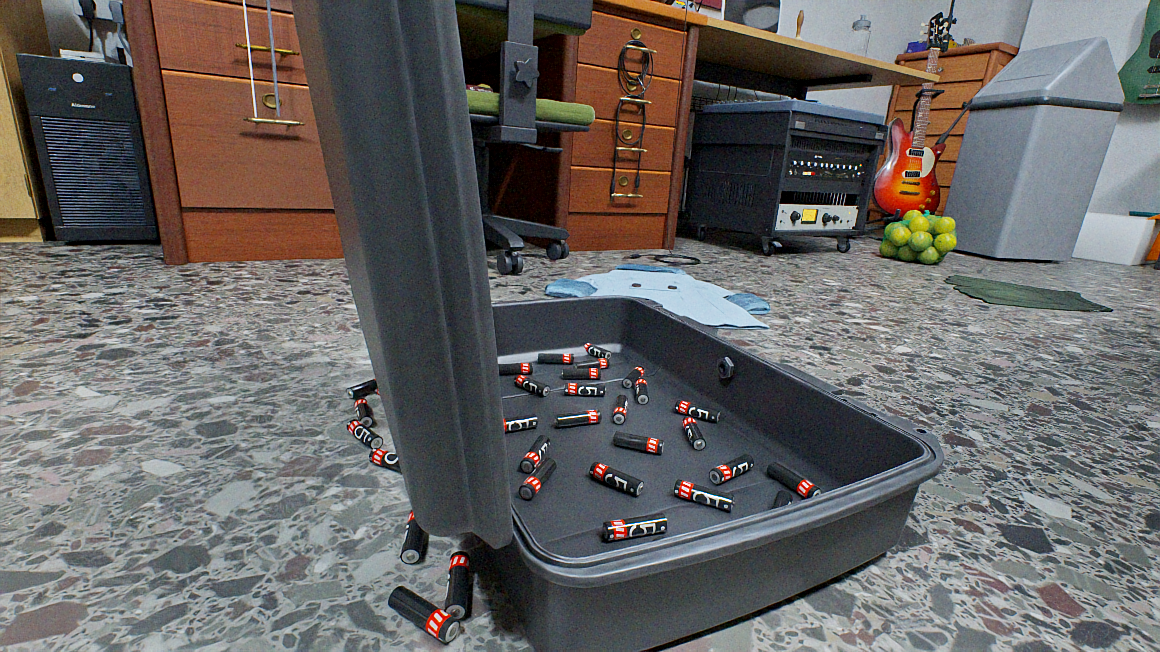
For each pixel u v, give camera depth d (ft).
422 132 0.603
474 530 0.843
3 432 1.726
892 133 8.941
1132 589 1.374
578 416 1.916
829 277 5.355
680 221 8.813
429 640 1.097
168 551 1.283
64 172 4.742
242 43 3.909
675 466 1.709
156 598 1.152
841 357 2.996
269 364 2.384
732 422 1.972
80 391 2.026
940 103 10.803
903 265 6.450
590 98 5.396
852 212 6.975
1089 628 1.241
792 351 3.041
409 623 1.133
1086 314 4.488
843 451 1.577
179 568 1.235
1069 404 2.550
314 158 4.343
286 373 2.305
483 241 0.622
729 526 1.030
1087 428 2.302
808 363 2.865
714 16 8.894
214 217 4.154
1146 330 4.083
